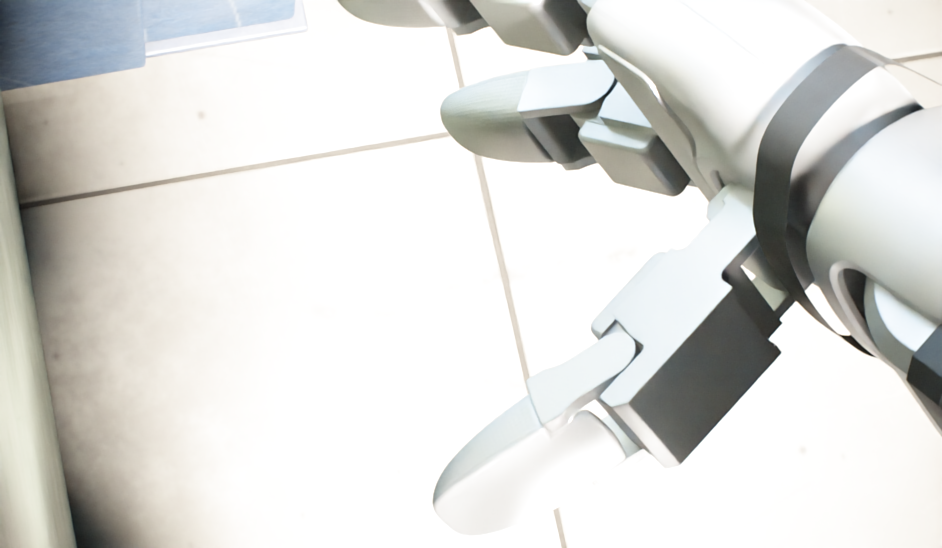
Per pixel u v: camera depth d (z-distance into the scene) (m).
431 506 1.290
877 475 1.317
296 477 1.288
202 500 1.280
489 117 0.645
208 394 1.297
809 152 0.516
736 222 0.535
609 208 1.348
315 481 1.288
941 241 0.481
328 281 1.320
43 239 1.313
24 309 1.103
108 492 1.277
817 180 0.514
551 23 0.577
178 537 1.273
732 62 0.527
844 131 0.515
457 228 1.335
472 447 0.540
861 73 0.509
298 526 1.281
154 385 1.295
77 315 1.303
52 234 1.314
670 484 1.306
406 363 1.311
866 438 1.323
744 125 0.524
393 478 1.293
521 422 0.535
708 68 0.529
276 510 1.282
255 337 1.308
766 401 1.324
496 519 0.546
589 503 1.299
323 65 1.355
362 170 1.340
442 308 1.322
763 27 0.527
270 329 1.310
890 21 1.395
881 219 0.493
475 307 1.323
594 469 0.541
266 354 1.306
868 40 1.390
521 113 0.636
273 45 1.356
